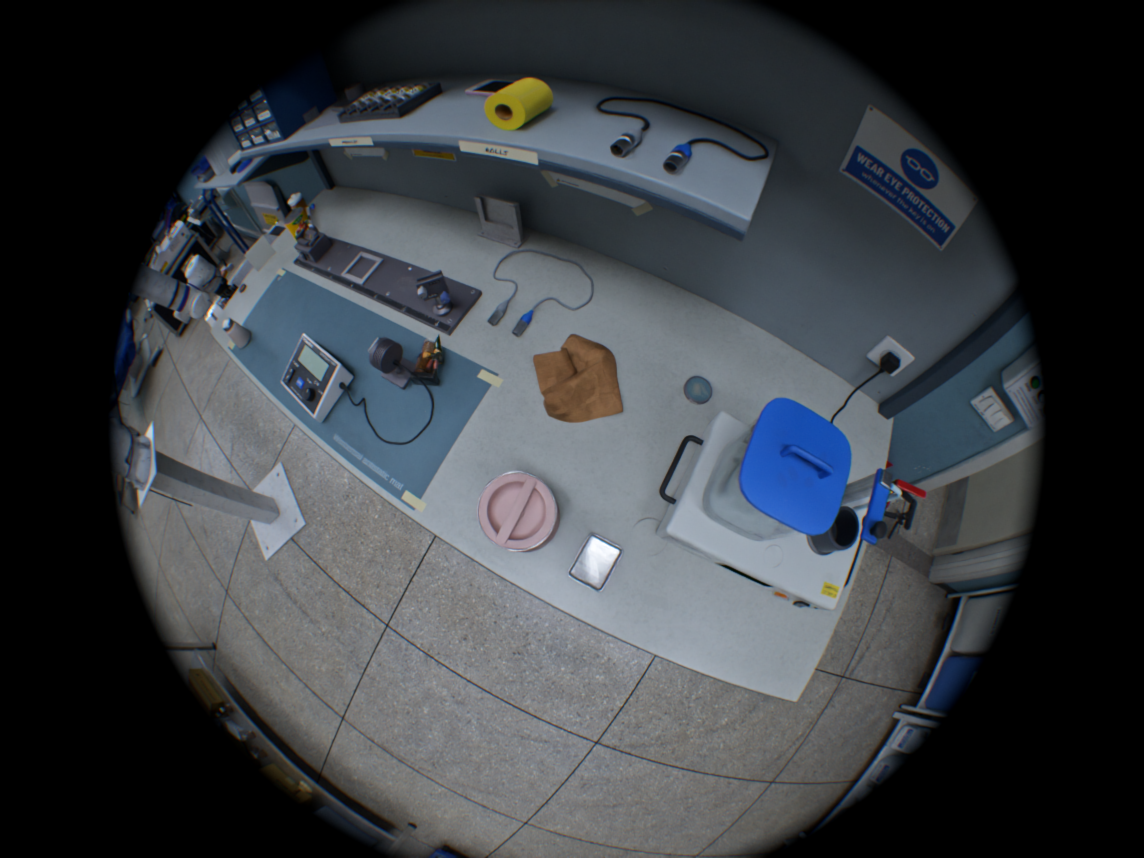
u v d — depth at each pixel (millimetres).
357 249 867
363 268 842
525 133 373
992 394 447
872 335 596
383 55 431
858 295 546
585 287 819
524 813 1095
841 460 421
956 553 1215
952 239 301
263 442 1656
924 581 1381
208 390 1772
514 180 741
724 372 756
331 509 1556
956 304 384
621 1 258
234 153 711
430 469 699
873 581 1417
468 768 1185
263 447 1647
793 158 404
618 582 638
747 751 1188
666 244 725
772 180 464
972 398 516
